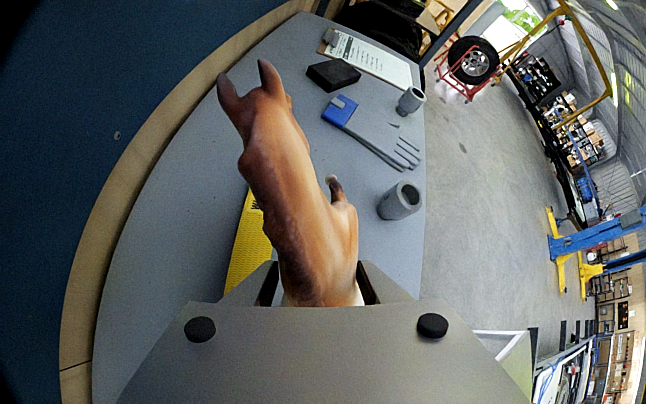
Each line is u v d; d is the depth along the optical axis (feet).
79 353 0.400
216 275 0.868
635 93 5.877
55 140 0.239
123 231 0.729
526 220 8.379
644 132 6.721
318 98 1.431
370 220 1.264
